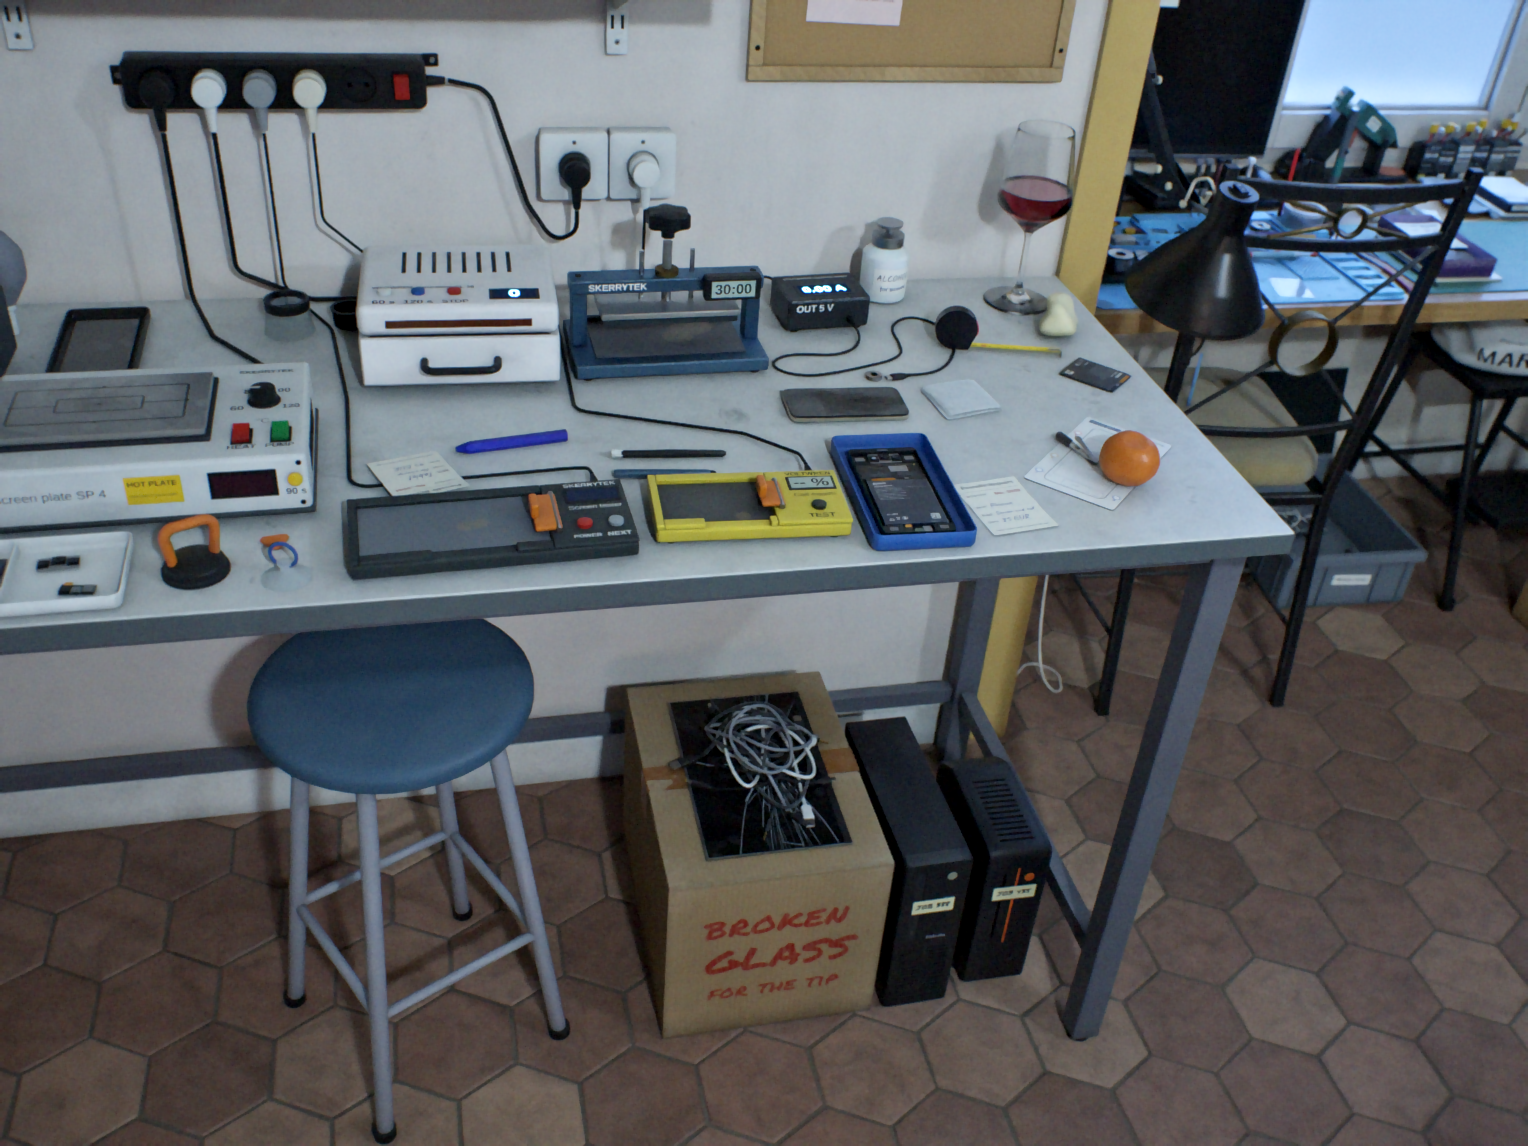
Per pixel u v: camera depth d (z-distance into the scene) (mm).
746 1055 1974
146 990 1992
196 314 1752
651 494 1440
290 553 1357
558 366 1637
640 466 1532
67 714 2112
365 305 1571
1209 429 2332
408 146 1754
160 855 2195
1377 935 2234
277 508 1392
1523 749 2631
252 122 1699
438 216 1812
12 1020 1938
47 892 2121
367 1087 1892
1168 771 1734
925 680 2456
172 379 1445
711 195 1876
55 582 1292
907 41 1806
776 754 1960
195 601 1287
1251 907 2264
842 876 1872
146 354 1660
